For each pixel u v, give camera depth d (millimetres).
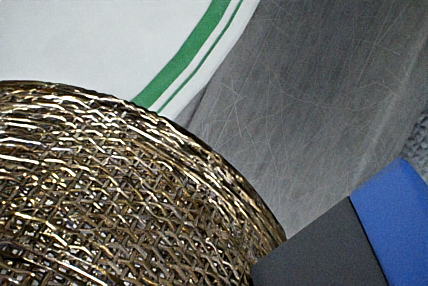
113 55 381
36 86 98
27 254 71
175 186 87
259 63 476
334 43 449
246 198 96
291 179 455
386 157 436
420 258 70
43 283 69
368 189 80
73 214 76
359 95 437
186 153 94
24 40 359
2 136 84
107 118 92
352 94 439
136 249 76
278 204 458
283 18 471
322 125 448
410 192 76
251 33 482
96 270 72
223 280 80
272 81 470
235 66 486
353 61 441
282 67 467
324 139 446
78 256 72
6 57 357
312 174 447
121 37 380
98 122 90
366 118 433
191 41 394
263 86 473
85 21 371
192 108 500
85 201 78
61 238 73
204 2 391
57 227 74
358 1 444
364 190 80
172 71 395
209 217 85
